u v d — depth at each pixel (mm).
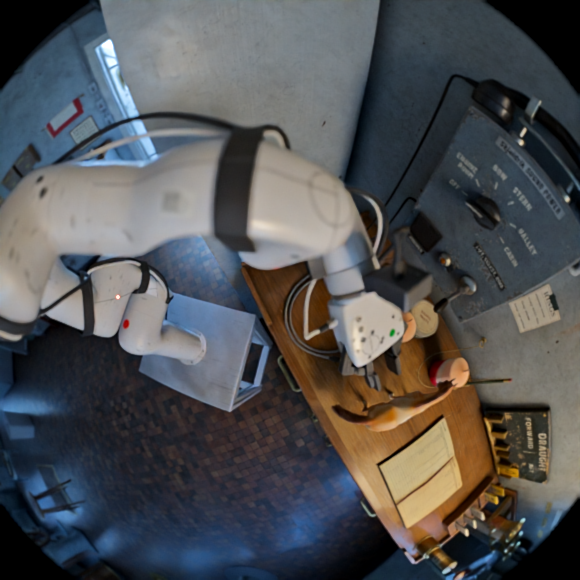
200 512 827
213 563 556
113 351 1276
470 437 323
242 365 600
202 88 187
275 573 542
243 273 481
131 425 1064
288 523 823
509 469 177
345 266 219
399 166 376
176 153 95
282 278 501
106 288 251
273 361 1285
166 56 106
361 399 395
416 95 209
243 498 911
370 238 520
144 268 329
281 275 504
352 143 431
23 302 54
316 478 980
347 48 173
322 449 1063
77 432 934
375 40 158
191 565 494
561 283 111
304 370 423
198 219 100
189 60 131
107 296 252
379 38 147
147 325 344
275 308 474
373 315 244
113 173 92
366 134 400
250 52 155
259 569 558
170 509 800
